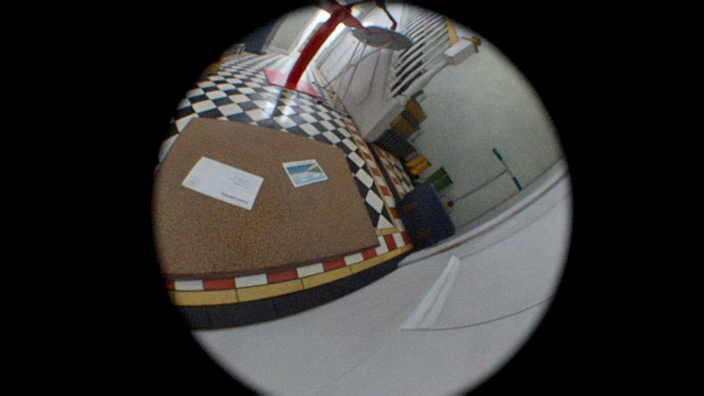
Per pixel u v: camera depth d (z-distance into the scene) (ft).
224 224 0.687
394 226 2.203
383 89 2.920
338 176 1.845
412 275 0.966
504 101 2.272
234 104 1.124
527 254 0.293
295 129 1.786
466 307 0.304
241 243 0.730
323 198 1.477
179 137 0.456
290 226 1.070
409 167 4.732
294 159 1.461
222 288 0.510
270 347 0.275
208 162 0.702
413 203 2.220
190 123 0.559
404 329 0.295
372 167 2.807
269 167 1.178
